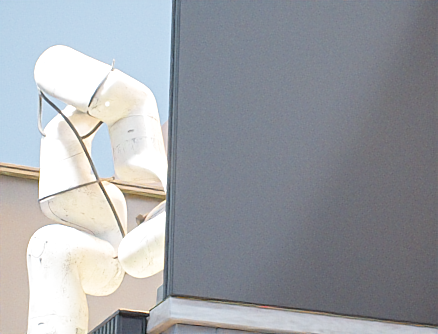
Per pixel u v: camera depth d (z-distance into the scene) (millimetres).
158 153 1742
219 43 1077
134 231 1687
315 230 1045
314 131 1084
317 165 1071
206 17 1082
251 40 1093
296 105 1086
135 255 1668
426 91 1155
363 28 1152
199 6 1083
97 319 2381
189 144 1026
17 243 2372
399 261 1069
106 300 2404
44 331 1716
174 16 1091
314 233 1044
